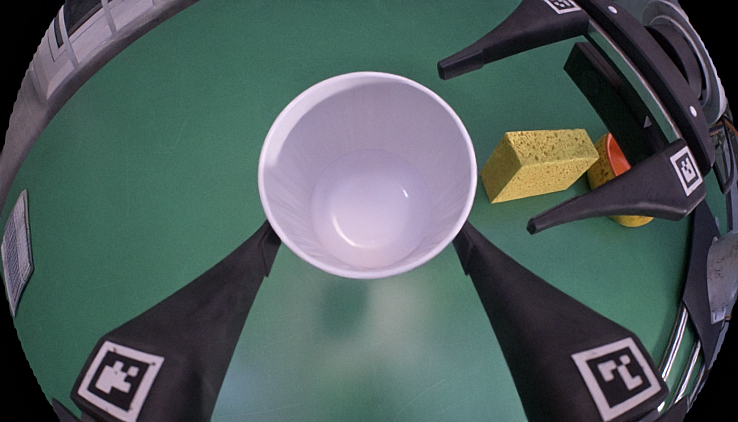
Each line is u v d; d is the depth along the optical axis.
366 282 0.312
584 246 0.346
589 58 0.165
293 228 0.116
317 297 0.302
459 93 0.426
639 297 0.323
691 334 0.297
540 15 0.125
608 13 0.108
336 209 0.177
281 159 0.114
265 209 0.096
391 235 0.175
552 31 0.127
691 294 0.300
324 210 0.175
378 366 0.280
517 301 0.071
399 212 0.177
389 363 0.282
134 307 0.274
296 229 0.121
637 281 0.332
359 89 0.111
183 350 0.054
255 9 0.488
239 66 0.419
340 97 0.114
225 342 0.068
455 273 0.322
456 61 0.133
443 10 0.523
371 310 0.301
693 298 0.297
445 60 0.135
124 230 0.306
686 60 0.082
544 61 0.492
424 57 0.452
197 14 0.484
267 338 0.281
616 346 0.050
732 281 0.217
